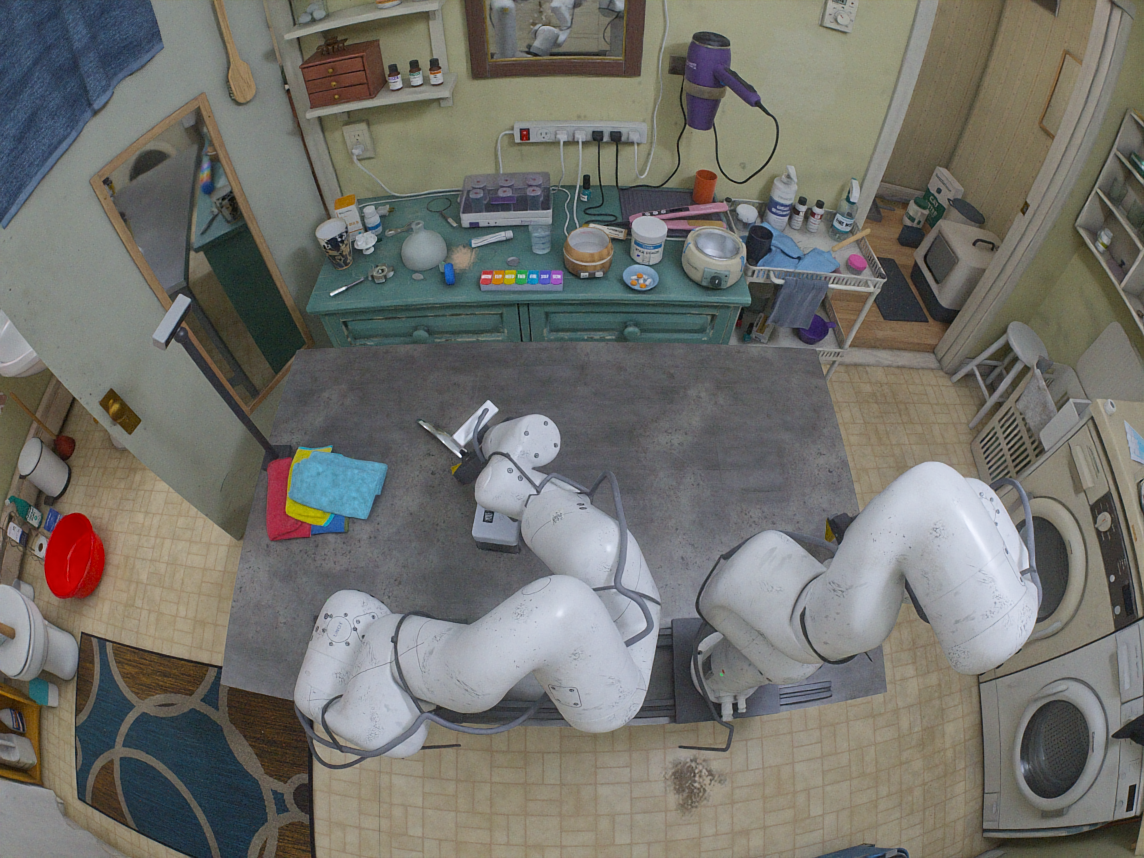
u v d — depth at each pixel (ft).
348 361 3.935
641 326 4.307
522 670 1.306
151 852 3.478
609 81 3.811
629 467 3.465
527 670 1.318
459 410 3.694
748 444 3.542
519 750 4.656
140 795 3.861
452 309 4.117
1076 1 2.770
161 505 5.934
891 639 5.061
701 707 2.587
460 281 4.028
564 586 1.393
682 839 4.127
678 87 3.827
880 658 2.756
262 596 2.995
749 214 4.531
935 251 7.166
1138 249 3.256
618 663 1.449
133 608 5.166
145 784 3.960
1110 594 2.765
